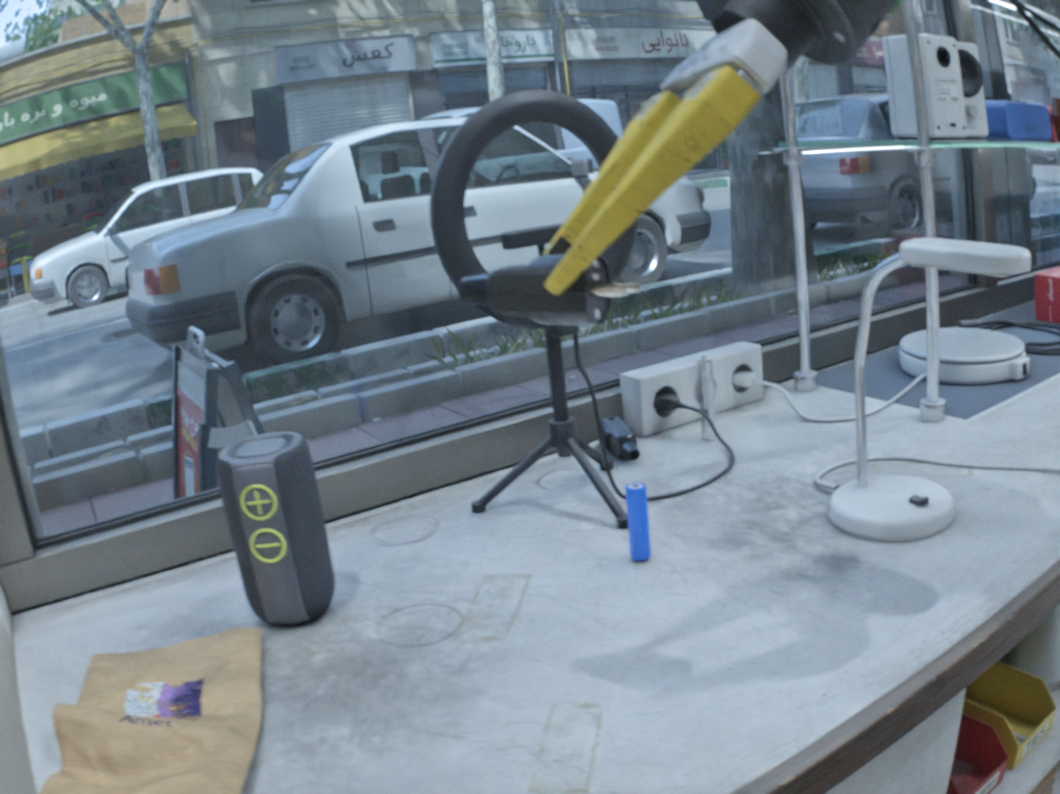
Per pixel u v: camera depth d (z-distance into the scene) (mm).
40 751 567
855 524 805
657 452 1085
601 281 483
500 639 709
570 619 728
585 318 471
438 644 710
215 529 910
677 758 542
